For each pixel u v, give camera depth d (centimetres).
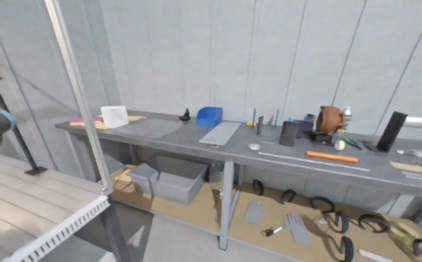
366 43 96.7
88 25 137.8
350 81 105.9
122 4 138.2
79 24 132.3
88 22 137.5
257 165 81.3
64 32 44.6
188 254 112.3
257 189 151.4
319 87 112.9
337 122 84.3
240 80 128.9
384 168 69.8
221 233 109.6
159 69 149.4
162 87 155.6
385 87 101.2
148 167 161.4
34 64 111.8
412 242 101.7
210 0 115.4
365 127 112.6
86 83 144.5
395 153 84.3
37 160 121.7
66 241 98.0
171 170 170.2
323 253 96.9
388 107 103.8
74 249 93.6
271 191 149.1
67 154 139.7
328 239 105.4
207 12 118.9
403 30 89.8
